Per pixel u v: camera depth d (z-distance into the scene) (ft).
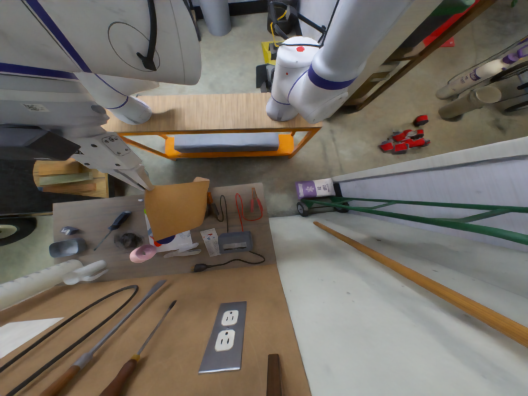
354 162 4.201
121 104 1.831
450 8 2.030
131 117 2.068
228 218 1.486
